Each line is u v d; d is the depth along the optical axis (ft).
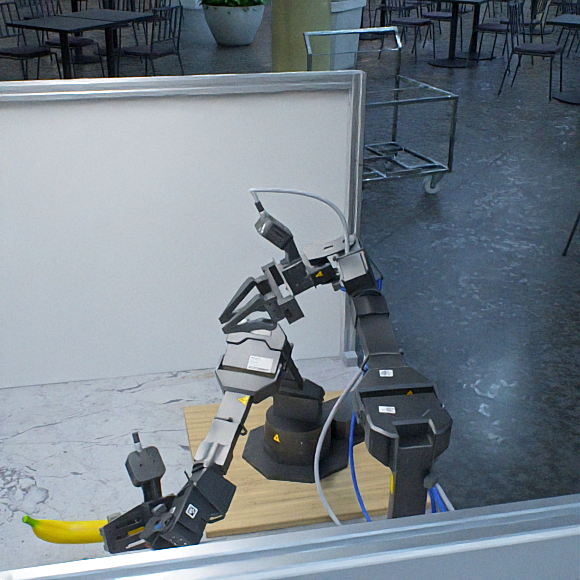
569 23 26.663
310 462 5.455
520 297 14.475
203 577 1.579
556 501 1.783
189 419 5.968
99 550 4.865
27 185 5.836
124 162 5.907
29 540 4.935
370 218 17.879
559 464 10.277
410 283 14.953
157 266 6.272
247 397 4.344
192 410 6.071
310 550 1.678
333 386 6.485
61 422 6.022
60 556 4.819
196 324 6.532
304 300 6.637
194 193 6.101
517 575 1.709
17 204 5.876
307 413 5.440
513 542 1.672
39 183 5.847
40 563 4.768
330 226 6.423
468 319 13.720
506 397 11.623
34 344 6.328
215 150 6.003
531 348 12.870
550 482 9.964
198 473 4.054
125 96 5.633
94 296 6.269
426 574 1.657
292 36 19.799
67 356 6.423
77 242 6.074
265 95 5.915
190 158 5.990
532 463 10.291
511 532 1.696
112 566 1.603
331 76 5.854
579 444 10.651
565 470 10.172
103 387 6.446
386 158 19.545
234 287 6.469
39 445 5.772
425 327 13.458
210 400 6.295
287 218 6.325
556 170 21.040
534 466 10.238
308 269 4.130
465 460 10.335
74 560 4.791
